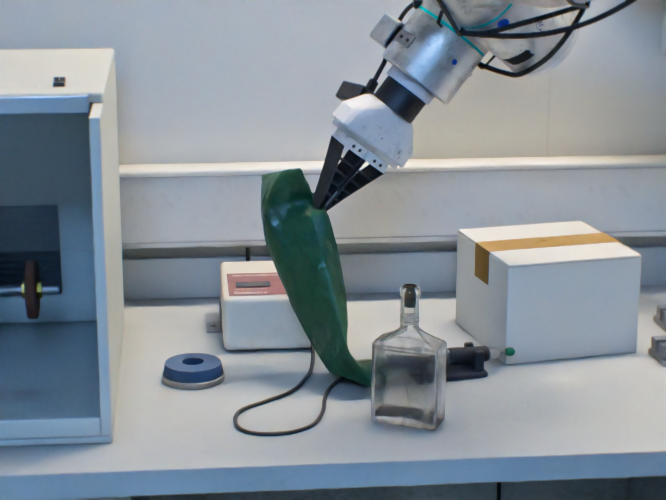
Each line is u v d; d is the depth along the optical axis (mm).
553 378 1900
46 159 2021
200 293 2212
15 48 2110
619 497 2354
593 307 1959
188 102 2153
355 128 1818
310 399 1830
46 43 2113
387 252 2228
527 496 2338
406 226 2178
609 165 2183
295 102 2167
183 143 2167
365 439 1712
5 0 2092
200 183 2133
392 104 1827
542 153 2221
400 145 1857
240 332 1980
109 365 1677
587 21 1590
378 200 2164
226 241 2157
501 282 1938
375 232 2176
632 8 2178
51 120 2009
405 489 2316
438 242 2241
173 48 2131
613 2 2173
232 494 2292
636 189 2196
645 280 2272
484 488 2328
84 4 2104
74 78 1769
